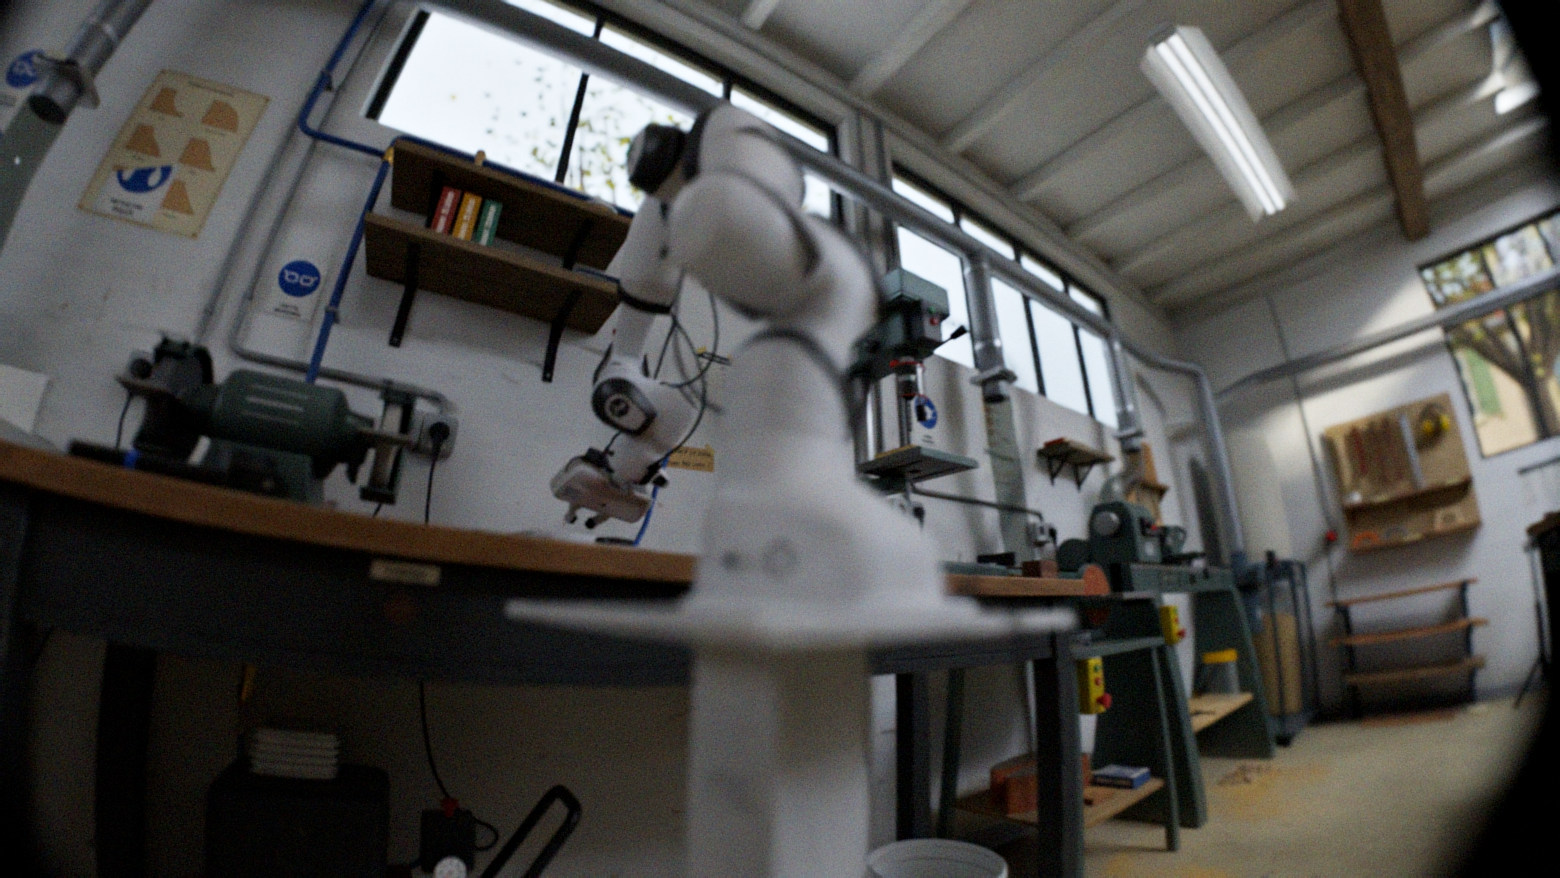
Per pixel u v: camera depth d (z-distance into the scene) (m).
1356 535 2.680
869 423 1.516
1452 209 2.318
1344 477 2.774
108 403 0.802
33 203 0.754
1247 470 3.039
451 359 1.200
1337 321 2.990
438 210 1.085
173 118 0.957
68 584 0.379
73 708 0.638
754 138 0.619
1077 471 2.512
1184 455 3.447
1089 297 3.506
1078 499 2.462
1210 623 2.484
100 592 0.396
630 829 1.112
